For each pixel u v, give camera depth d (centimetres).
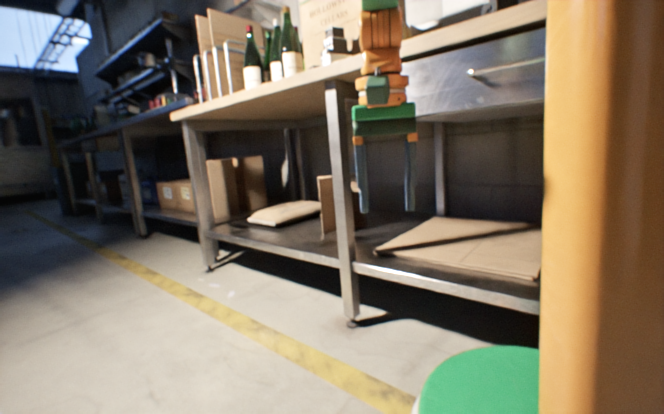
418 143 165.2
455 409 48.0
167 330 112.5
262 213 160.2
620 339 28.5
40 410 79.4
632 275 27.6
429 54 73.2
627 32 24.5
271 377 84.8
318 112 172.3
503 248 99.0
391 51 40.4
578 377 30.4
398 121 42.3
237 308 124.8
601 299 28.3
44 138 675.1
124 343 106.4
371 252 109.7
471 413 47.1
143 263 190.3
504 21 59.7
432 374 55.8
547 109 30.4
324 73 89.1
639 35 24.5
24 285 169.5
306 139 216.2
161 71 289.5
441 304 115.5
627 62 24.9
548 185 31.1
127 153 239.3
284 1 207.9
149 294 144.6
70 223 354.1
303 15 108.0
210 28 145.8
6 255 236.1
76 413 77.6
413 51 71.8
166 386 84.5
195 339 105.5
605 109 25.8
